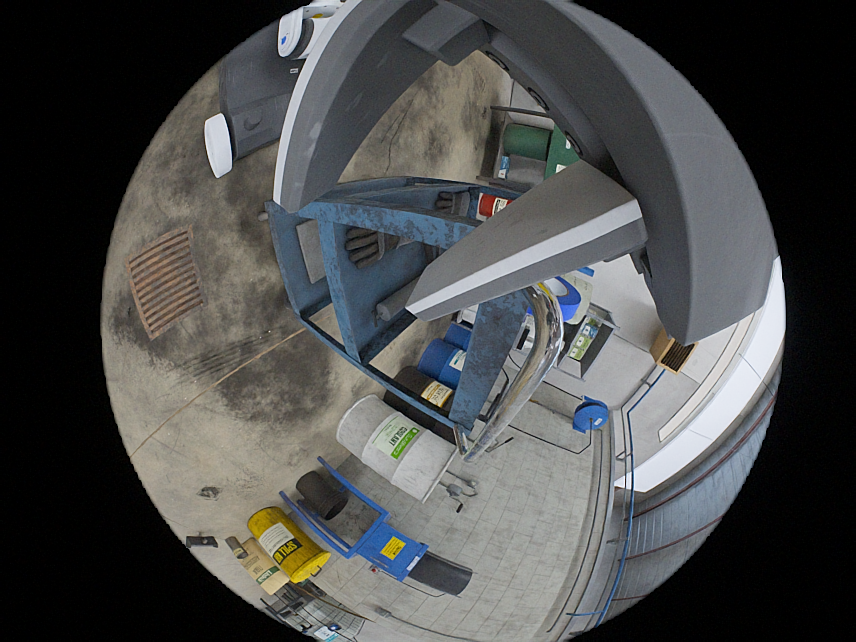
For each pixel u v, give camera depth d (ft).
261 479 2.566
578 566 2.620
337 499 3.677
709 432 4.583
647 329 6.579
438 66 2.270
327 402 4.155
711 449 4.379
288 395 3.066
